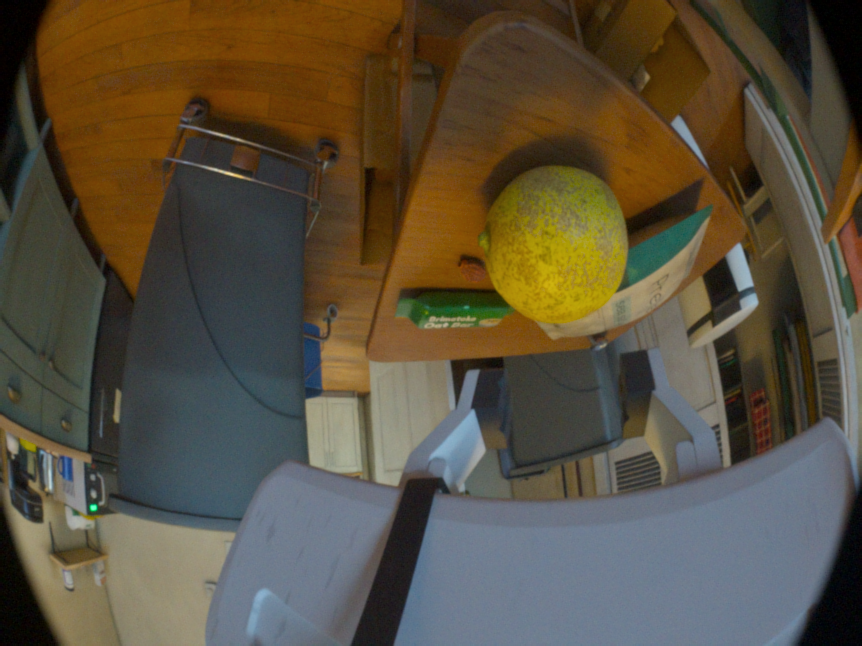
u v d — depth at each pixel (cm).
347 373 294.5
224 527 40.4
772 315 101.5
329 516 7.3
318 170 82.3
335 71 69.9
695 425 5.4
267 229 67.7
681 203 19.7
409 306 27.0
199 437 43.8
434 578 5.3
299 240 73.5
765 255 88.1
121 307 107.9
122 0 22.0
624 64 51.3
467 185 17.5
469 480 232.2
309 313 182.4
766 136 53.3
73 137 37.0
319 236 126.7
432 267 24.4
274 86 68.0
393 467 183.5
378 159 56.4
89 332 73.4
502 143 15.1
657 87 61.7
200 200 56.9
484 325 30.0
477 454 10.2
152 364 40.9
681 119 79.3
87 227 69.6
